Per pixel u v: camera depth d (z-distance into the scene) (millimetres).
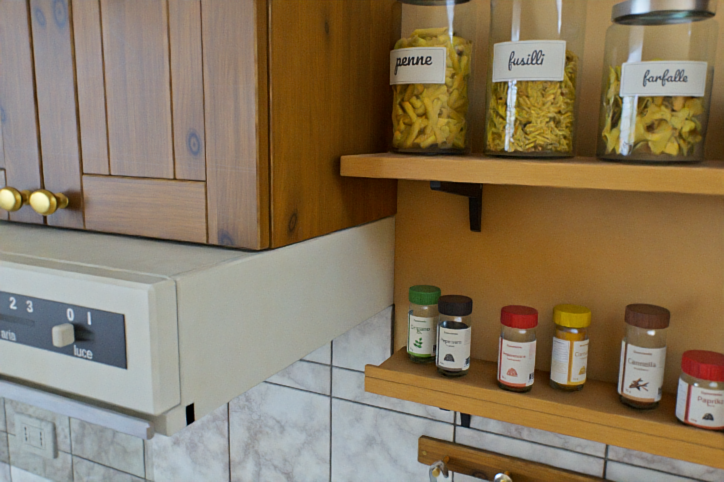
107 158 677
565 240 798
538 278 820
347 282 777
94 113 675
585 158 714
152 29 622
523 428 852
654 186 561
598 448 811
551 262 810
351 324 798
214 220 623
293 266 662
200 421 1115
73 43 672
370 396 951
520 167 611
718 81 698
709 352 684
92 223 700
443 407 765
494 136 686
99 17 651
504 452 869
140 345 496
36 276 539
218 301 556
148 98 639
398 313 919
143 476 1205
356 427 971
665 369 769
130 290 492
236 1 572
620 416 674
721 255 723
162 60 623
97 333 515
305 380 1000
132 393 509
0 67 726
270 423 1046
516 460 851
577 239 791
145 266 549
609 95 624
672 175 554
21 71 712
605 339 795
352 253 782
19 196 713
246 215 604
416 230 886
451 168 642
